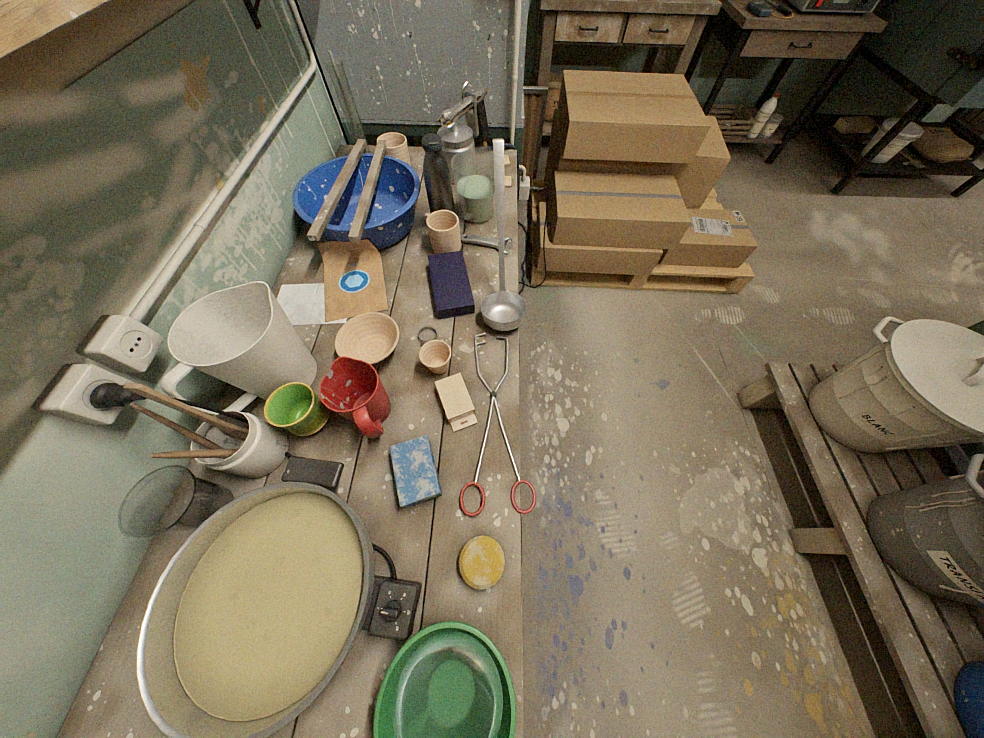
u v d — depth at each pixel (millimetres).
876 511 1055
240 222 701
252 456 525
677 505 1309
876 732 1002
